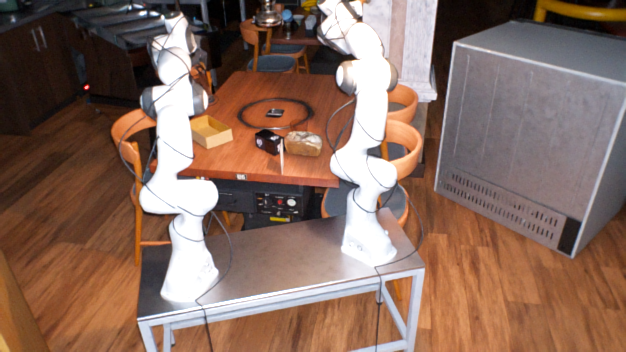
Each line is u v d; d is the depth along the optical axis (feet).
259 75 10.002
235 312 7.119
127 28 11.926
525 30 9.202
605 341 7.049
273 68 13.111
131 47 10.002
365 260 5.875
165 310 5.301
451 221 9.586
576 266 8.408
